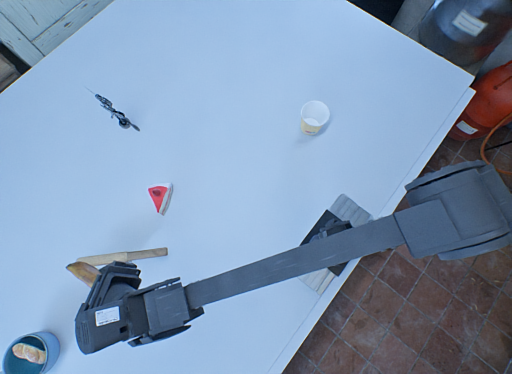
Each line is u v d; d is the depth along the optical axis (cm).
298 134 95.7
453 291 160.9
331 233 63.7
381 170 91.9
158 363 76.6
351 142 94.8
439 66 103.2
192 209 88.6
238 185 90.7
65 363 76.7
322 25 108.7
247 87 101.0
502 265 164.8
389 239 29.2
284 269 33.5
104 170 92.3
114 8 111.5
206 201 89.3
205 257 84.4
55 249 85.3
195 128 96.5
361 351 152.5
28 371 73.8
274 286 82.0
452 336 154.6
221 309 80.4
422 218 27.1
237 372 75.9
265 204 88.9
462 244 25.4
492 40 125.3
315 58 104.4
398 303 159.2
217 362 76.6
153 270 83.4
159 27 108.7
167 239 86.0
